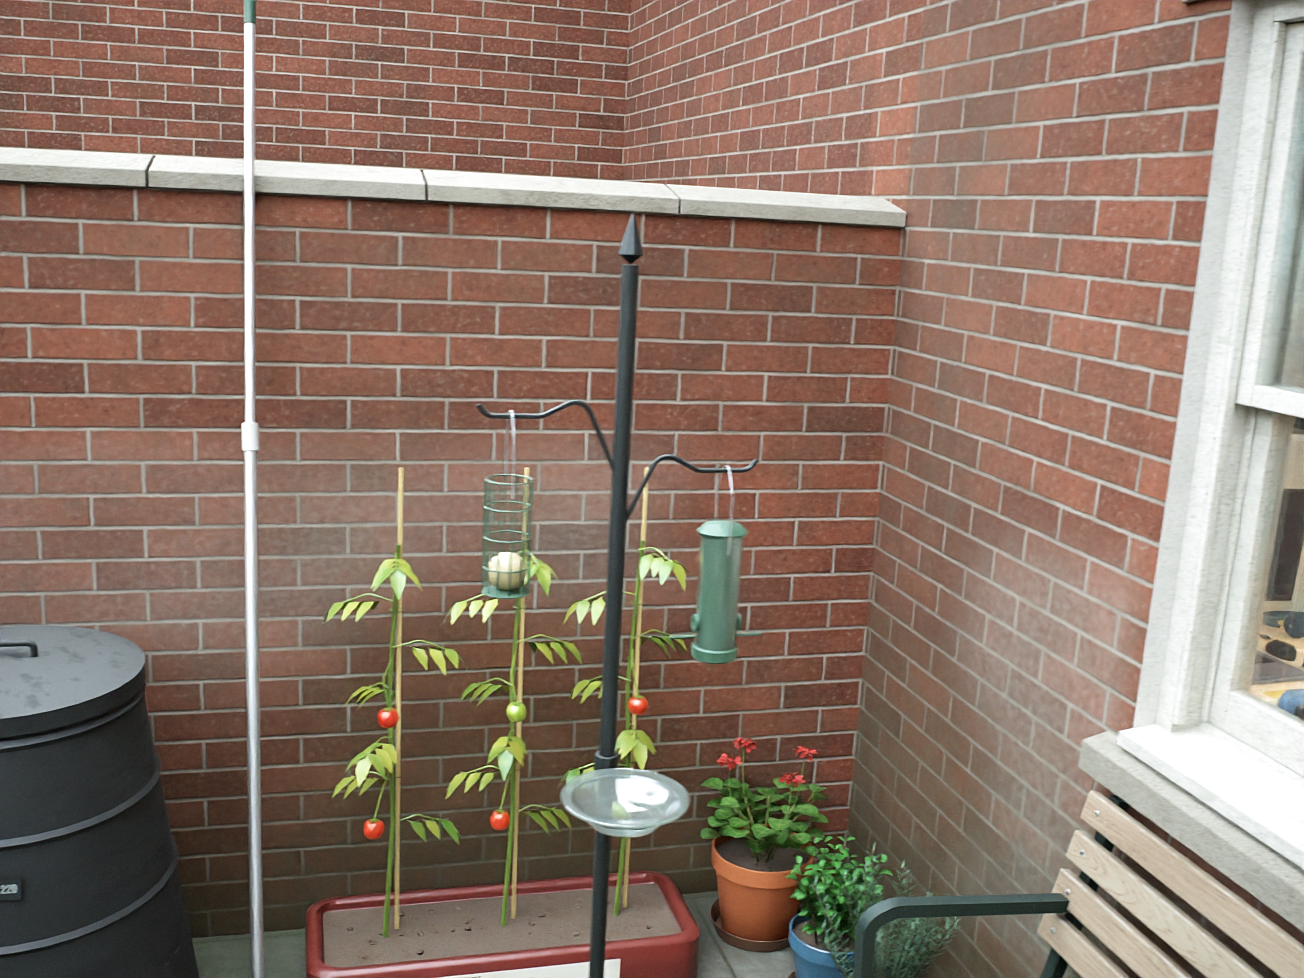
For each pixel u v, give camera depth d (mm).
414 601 3027
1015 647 2663
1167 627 2250
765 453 3182
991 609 2756
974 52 2803
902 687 3171
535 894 3161
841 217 3081
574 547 3104
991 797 2756
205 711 2952
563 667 3166
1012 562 2673
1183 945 1991
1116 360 2322
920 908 2177
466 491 3001
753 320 3096
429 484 2974
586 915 3079
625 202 2933
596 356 3012
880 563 3290
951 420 2923
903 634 3165
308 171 2789
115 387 2742
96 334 2707
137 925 2426
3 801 2223
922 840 3069
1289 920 1834
